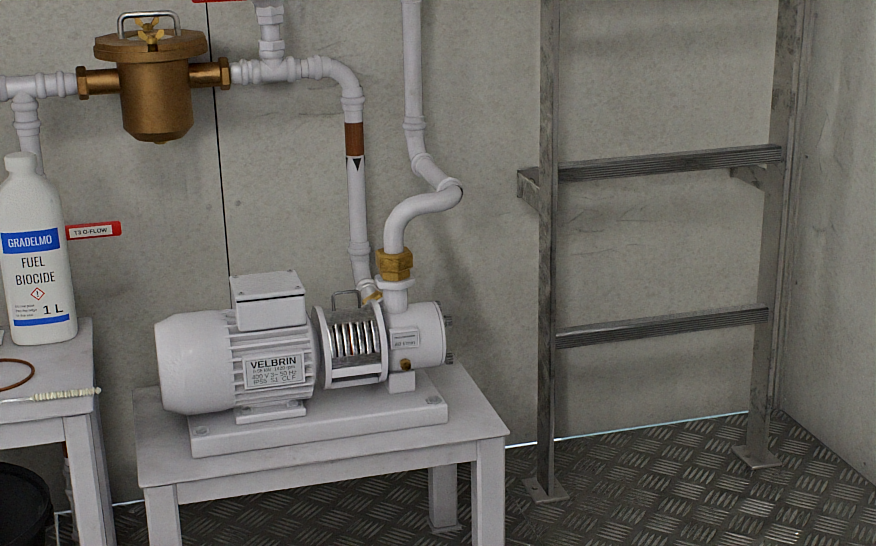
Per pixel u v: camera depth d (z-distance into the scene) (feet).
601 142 7.052
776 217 6.797
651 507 6.852
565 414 7.593
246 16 6.290
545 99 6.268
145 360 6.754
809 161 7.319
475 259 7.084
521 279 7.205
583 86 6.909
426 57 6.613
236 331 5.403
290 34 6.380
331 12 6.399
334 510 6.885
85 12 6.077
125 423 6.844
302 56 6.434
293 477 5.368
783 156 6.655
